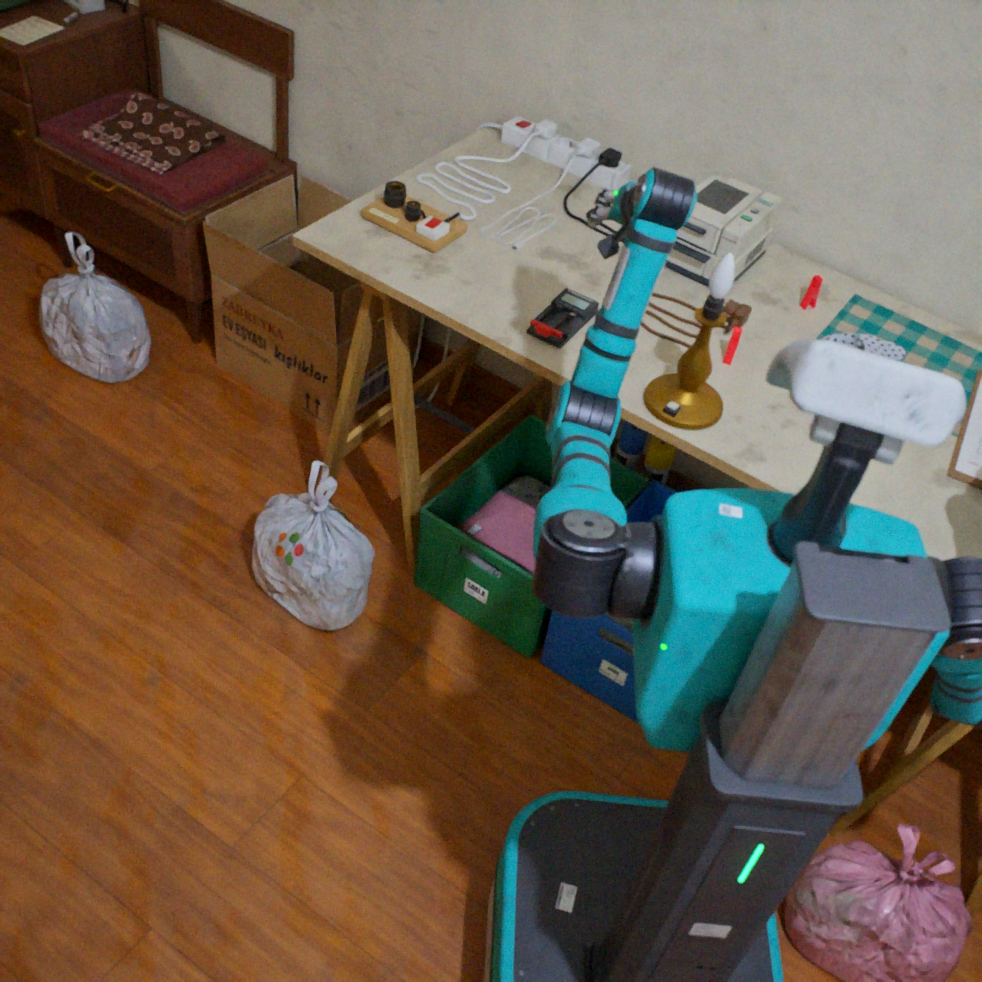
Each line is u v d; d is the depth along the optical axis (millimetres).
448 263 2049
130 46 2961
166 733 2155
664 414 1798
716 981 1481
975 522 1731
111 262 3196
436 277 2013
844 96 2023
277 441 2762
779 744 1109
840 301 2125
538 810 1845
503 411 2599
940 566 1259
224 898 1942
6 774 2053
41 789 2041
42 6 2875
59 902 1900
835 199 2140
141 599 2373
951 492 1774
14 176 2990
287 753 2158
